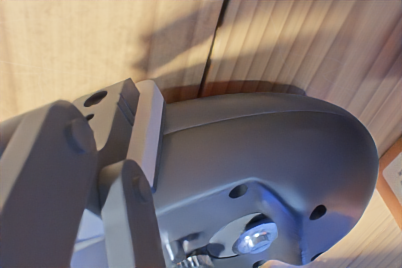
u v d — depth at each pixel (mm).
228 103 122
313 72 148
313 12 129
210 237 125
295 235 123
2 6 106
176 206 107
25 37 114
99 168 78
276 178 111
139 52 126
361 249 278
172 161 110
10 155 53
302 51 139
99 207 73
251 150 113
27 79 124
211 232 123
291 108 122
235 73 140
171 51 128
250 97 125
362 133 127
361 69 152
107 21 116
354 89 159
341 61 147
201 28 124
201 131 115
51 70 124
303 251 130
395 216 188
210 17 122
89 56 123
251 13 124
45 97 130
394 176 190
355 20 135
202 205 111
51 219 52
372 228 257
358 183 121
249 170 111
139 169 81
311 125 119
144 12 116
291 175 112
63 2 109
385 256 298
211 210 114
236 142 113
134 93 107
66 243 53
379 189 197
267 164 112
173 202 107
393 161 191
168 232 114
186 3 117
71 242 54
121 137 91
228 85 143
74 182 59
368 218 245
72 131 60
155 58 129
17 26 111
